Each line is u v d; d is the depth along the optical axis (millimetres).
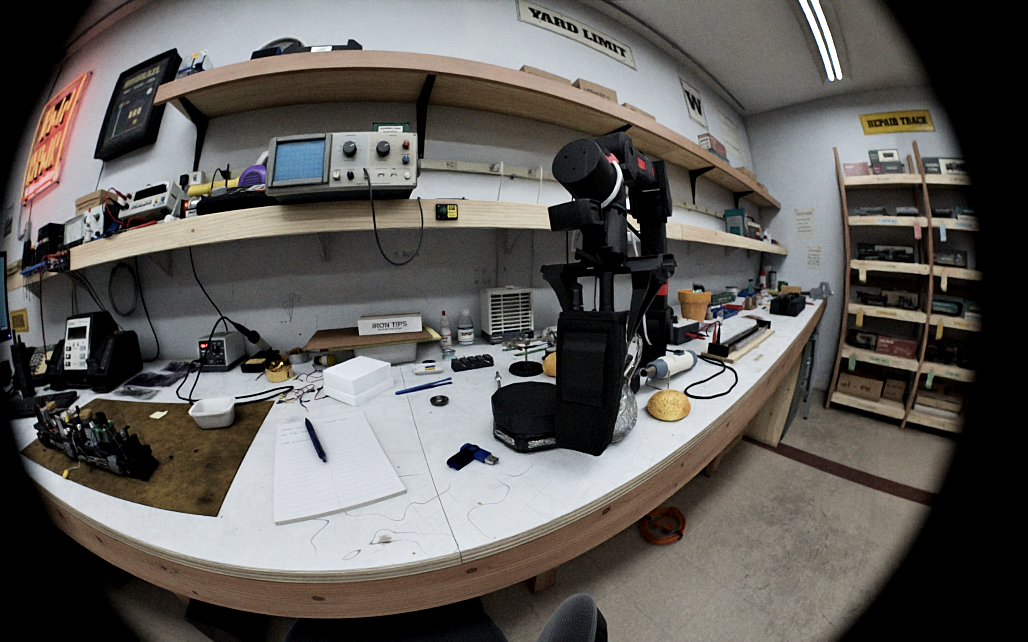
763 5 554
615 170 298
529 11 956
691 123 1454
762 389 450
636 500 275
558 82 755
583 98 794
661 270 268
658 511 936
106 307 426
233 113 598
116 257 298
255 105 609
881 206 733
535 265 1057
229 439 293
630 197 538
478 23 883
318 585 140
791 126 1424
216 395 425
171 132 498
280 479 241
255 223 464
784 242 1796
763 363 485
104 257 274
